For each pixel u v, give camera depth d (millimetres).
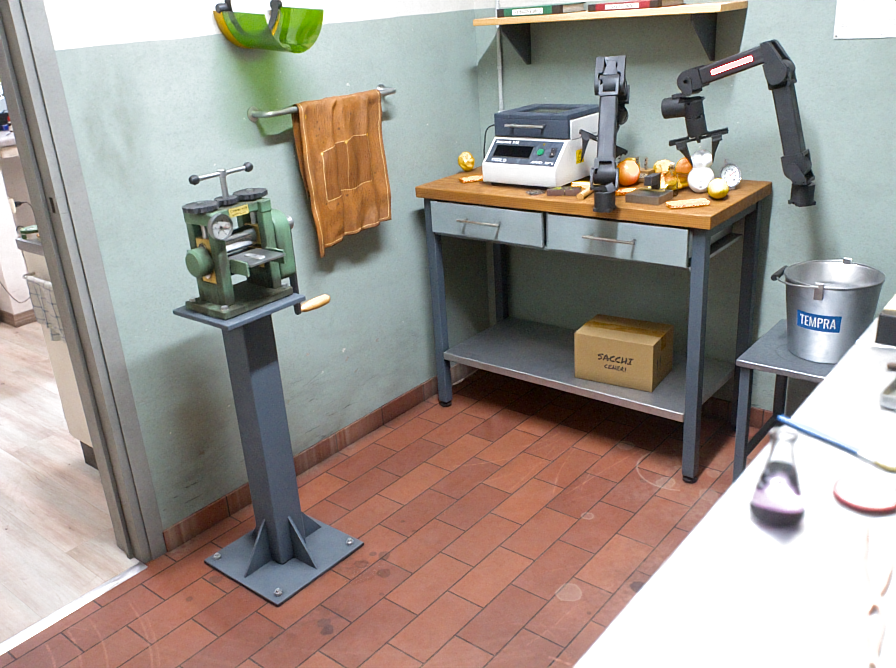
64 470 3066
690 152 2807
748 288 2753
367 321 3045
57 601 2362
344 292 2926
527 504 2633
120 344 2290
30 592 2410
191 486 2574
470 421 3180
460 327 3490
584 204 2565
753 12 2535
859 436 1167
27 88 1993
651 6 2532
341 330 2950
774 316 2804
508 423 3142
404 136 3011
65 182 2088
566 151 2744
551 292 3377
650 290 3079
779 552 946
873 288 2251
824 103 2489
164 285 2369
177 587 2380
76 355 2317
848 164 2501
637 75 2840
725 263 2855
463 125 3256
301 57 2589
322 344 2892
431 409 3299
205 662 2093
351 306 2966
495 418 3187
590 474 2767
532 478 2772
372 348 3093
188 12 2267
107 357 2267
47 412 3548
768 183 2627
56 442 3281
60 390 3022
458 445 3015
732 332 2921
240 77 2432
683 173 2656
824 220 2598
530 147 2813
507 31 2945
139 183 2251
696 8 2436
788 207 2657
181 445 2517
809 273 2476
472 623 2150
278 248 2174
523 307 3497
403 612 2209
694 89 2407
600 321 2921
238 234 2113
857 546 945
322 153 2614
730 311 2901
